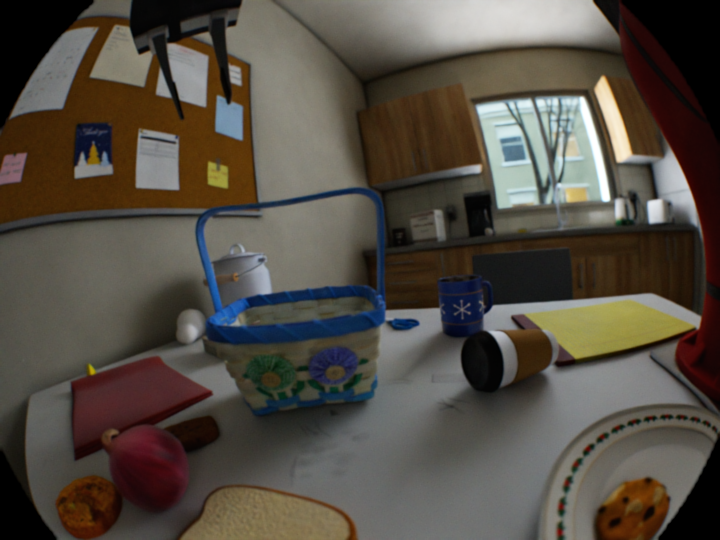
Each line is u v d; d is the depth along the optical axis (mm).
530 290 828
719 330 72
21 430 176
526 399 216
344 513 123
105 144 443
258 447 210
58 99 245
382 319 238
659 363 168
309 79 1380
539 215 1829
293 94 1237
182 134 676
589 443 119
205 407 286
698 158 70
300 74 1292
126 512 104
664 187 1058
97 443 173
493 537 94
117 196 506
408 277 1852
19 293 258
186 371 413
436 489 143
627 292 1169
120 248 533
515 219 1929
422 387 286
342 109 1779
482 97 1829
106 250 495
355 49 1682
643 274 1088
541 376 246
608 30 699
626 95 958
